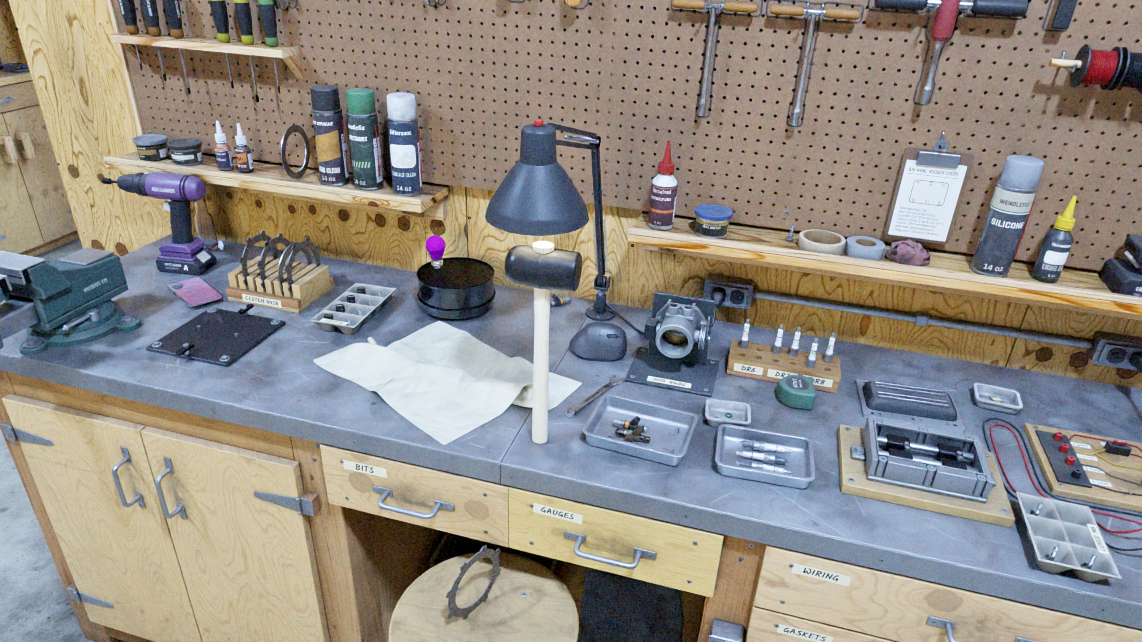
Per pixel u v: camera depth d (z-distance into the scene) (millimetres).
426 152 1683
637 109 1507
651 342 1513
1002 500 1152
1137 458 1268
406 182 1632
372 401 1356
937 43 1277
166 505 1467
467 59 1559
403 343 1536
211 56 1726
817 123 1423
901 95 1361
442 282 1625
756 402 1400
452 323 1629
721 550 1193
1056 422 1379
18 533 2237
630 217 1643
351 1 1572
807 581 1146
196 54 1735
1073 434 1318
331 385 1397
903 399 1374
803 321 1639
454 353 1514
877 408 1375
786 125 1440
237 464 1402
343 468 1325
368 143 1626
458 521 1303
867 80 1365
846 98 1389
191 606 1675
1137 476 1224
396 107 1557
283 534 1460
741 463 1212
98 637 1902
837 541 1097
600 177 1451
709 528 1154
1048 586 1032
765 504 1151
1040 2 1240
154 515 1553
